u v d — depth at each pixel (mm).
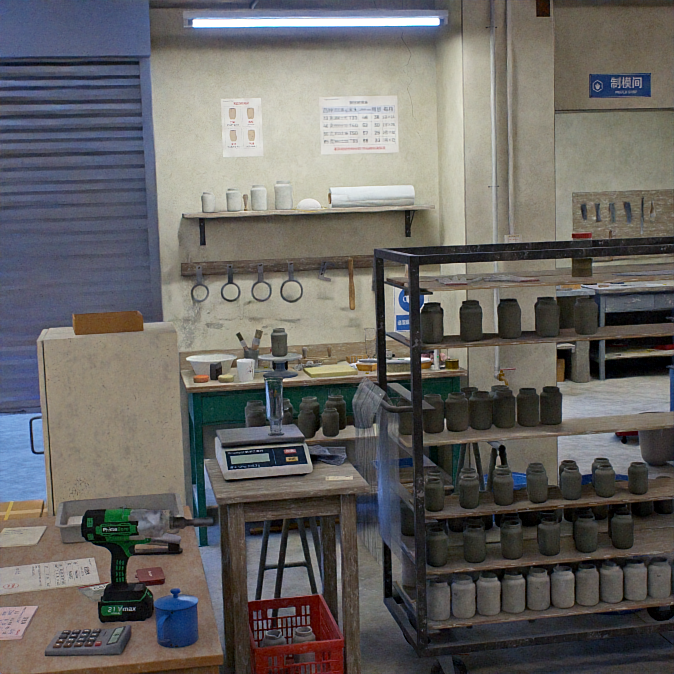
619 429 4222
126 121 5883
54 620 2664
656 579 4071
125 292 5952
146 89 5827
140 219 5936
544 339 3857
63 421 3530
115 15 5647
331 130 6105
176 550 3126
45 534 3347
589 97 6338
